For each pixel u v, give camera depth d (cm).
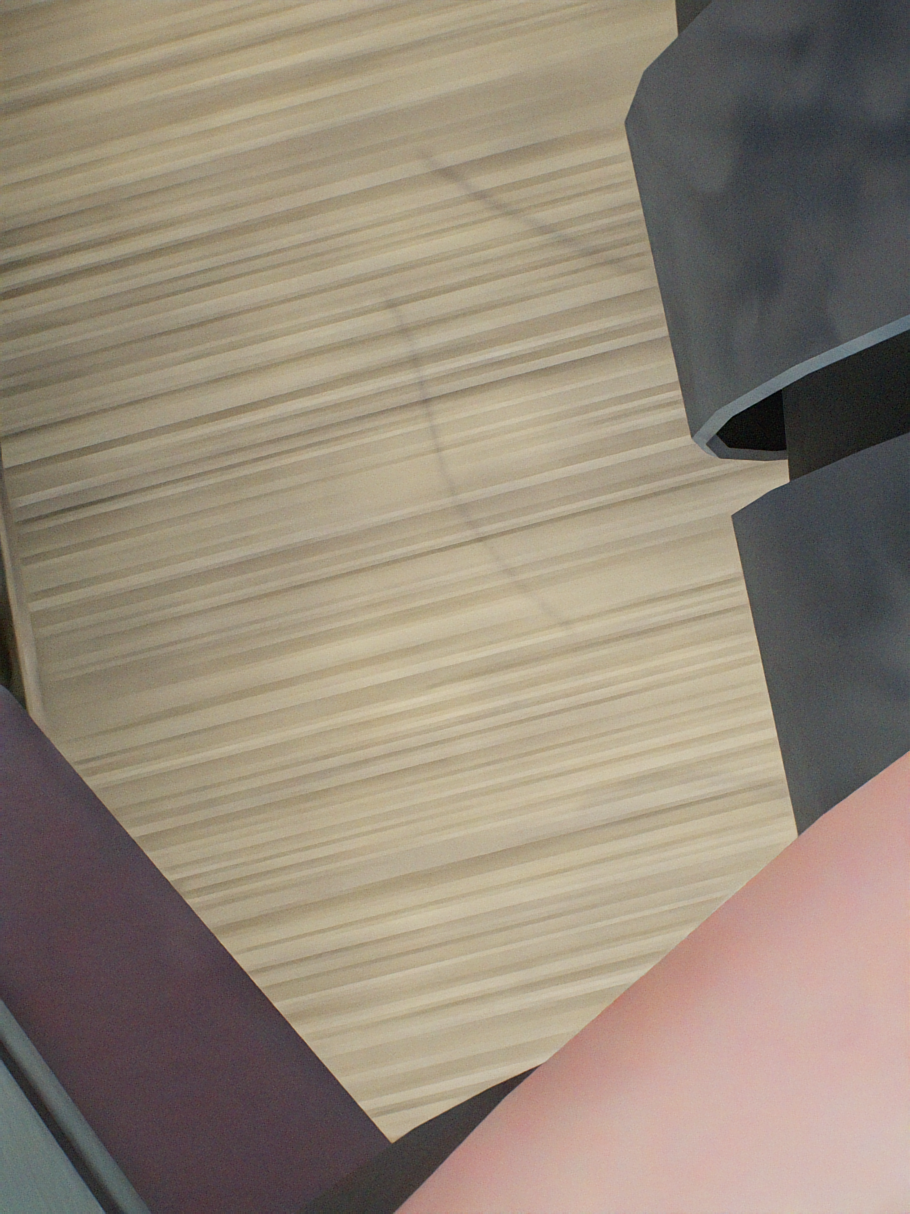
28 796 5.0
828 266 13.7
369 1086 25.3
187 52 25.8
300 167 25.7
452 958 25.3
